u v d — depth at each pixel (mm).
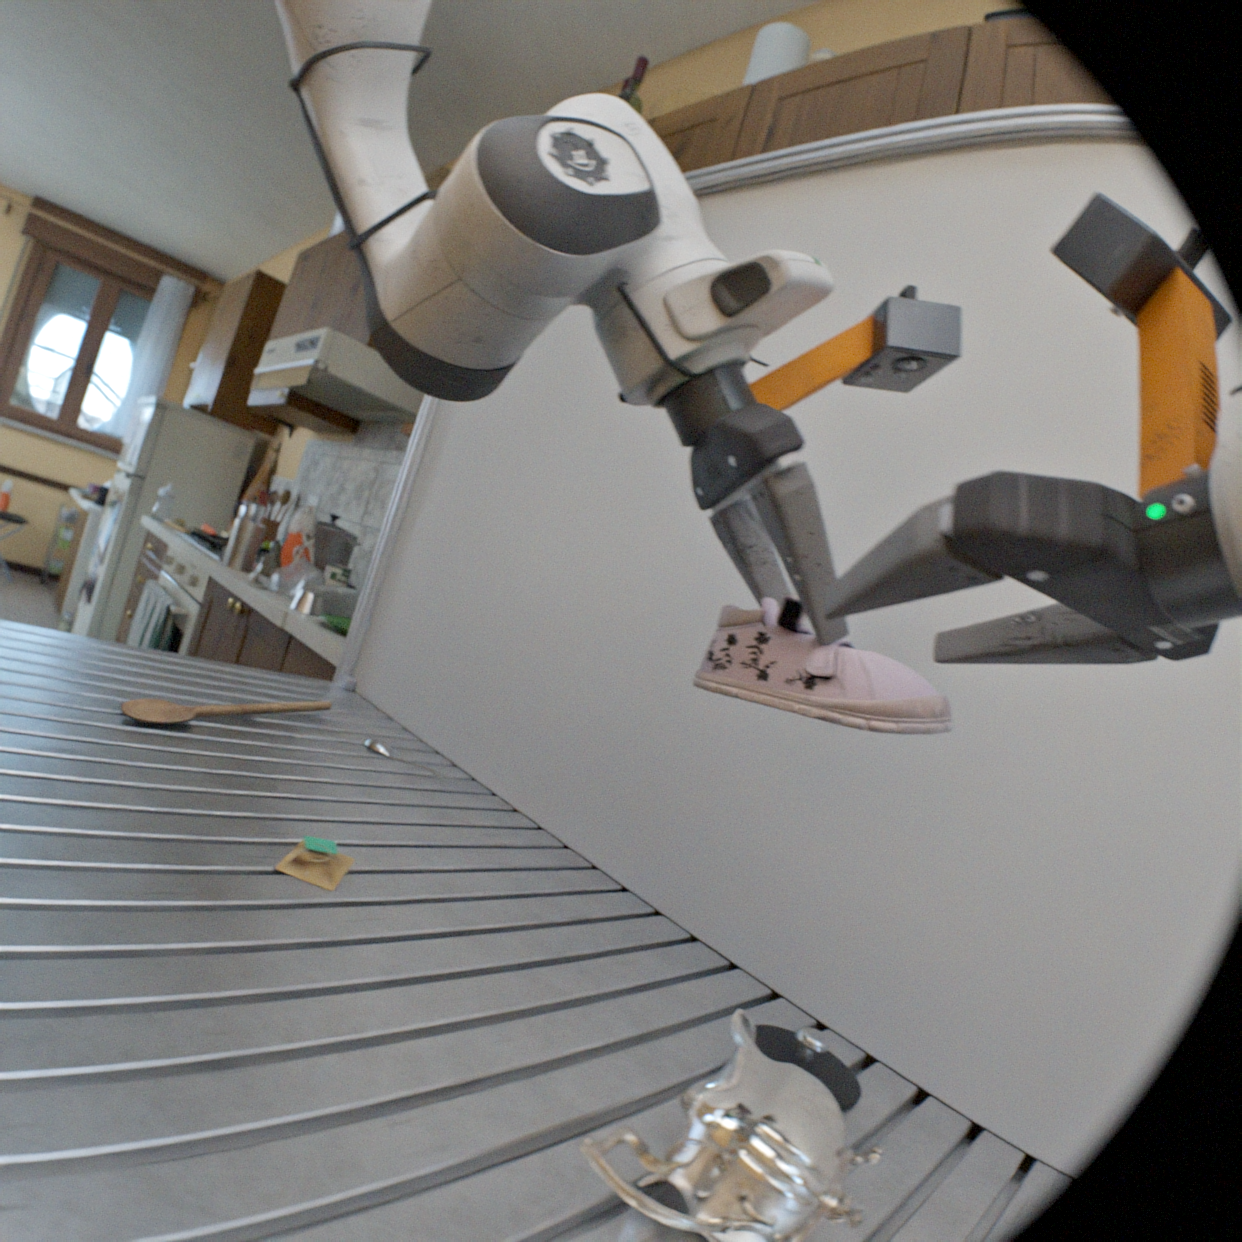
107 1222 200
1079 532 206
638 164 359
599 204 333
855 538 570
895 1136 378
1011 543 215
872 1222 299
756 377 675
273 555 1918
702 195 775
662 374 403
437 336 404
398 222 436
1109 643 263
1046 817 427
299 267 3008
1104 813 402
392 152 438
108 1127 239
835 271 629
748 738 605
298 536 2044
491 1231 249
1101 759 410
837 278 626
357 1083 310
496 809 778
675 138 1301
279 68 2502
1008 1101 398
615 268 382
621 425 799
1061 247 253
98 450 5381
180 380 5643
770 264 343
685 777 643
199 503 3621
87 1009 299
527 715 813
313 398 2746
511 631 865
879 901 496
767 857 569
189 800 542
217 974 353
